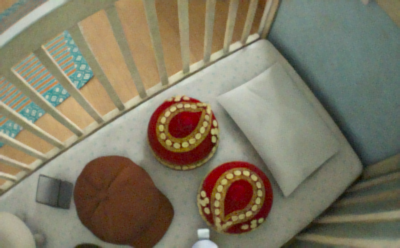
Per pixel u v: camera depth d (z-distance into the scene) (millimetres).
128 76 1318
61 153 732
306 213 647
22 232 505
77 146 699
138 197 540
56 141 674
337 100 722
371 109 599
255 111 698
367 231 438
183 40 652
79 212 552
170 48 1381
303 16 658
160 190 663
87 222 542
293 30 735
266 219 593
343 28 549
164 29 1426
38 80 1297
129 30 1423
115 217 519
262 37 887
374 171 674
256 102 708
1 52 317
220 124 728
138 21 1447
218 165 674
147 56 1361
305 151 660
